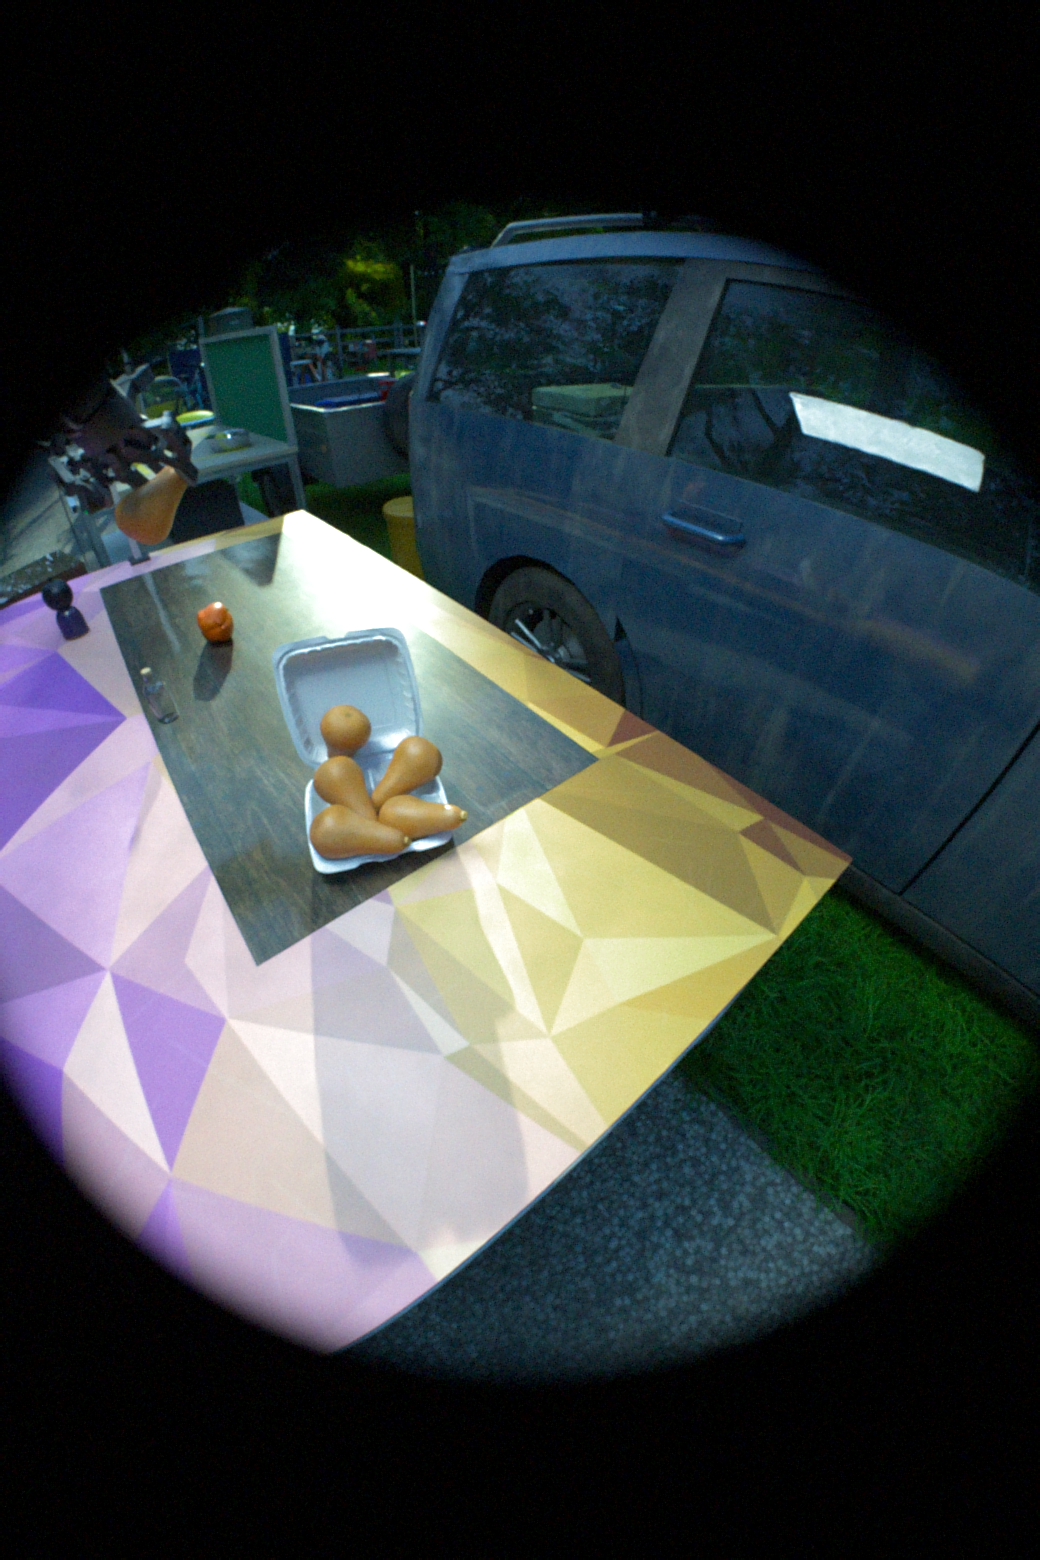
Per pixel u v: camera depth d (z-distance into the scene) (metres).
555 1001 0.553
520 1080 0.496
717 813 0.750
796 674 1.047
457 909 0.631
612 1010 0.547
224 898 0.631
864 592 0.880
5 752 0.818
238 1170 0.426
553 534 1.376
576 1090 0.490
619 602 1.314
